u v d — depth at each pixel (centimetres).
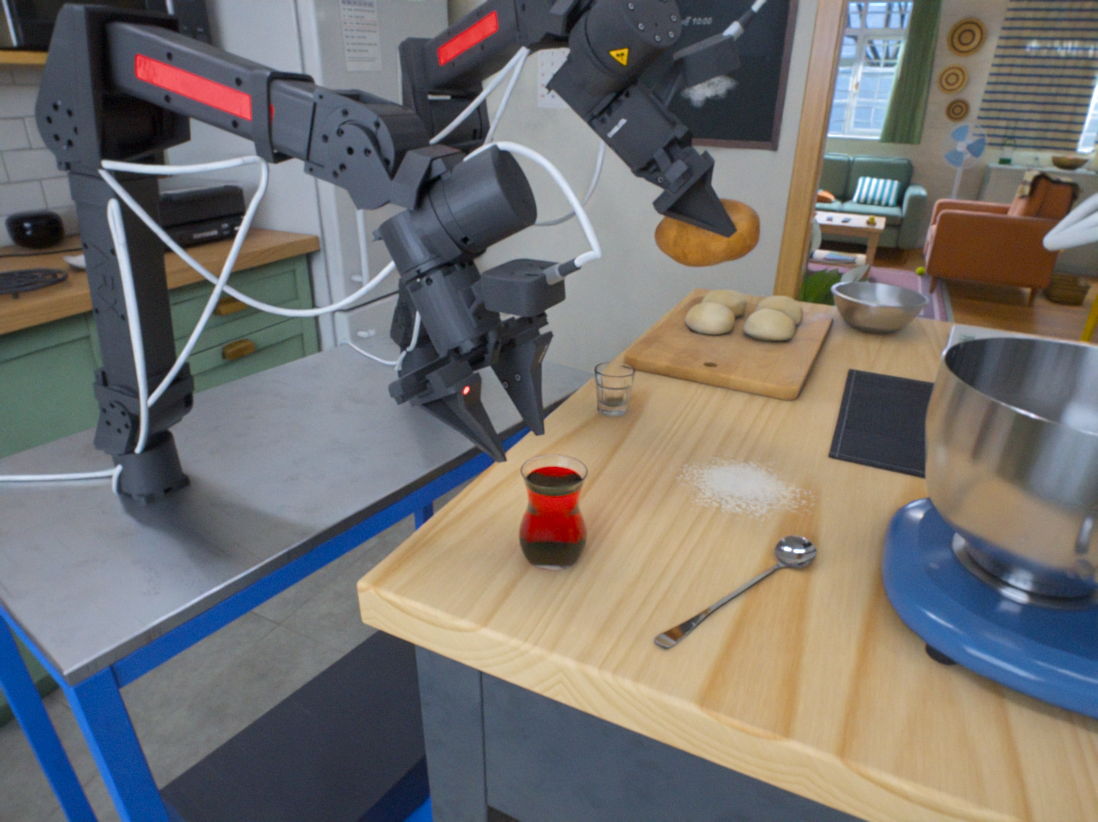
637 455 75.2
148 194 58.2
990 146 584.9
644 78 216.7
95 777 135.1
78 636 52.4
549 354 275.5
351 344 113.0
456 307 50.5
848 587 55.3
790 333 103.3
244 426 86.2
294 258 186.2
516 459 73.9
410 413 90.4
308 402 93.1
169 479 70.6
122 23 49.3
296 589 189.1
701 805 51.8
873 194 593.9
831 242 663.4
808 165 205.9
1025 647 44.6
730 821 51.1
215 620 59.0
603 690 47.2
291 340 192.7
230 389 96.7
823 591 54.9
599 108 56.6
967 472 45.4
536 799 61.0
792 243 216.9
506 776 61.7
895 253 623.0
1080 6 518.8
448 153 49.1
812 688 45.7
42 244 166.3
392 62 190.8
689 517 64.3
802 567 57.7
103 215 56.2
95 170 54.9
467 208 47.0
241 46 175.5
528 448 76.3
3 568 59.7
